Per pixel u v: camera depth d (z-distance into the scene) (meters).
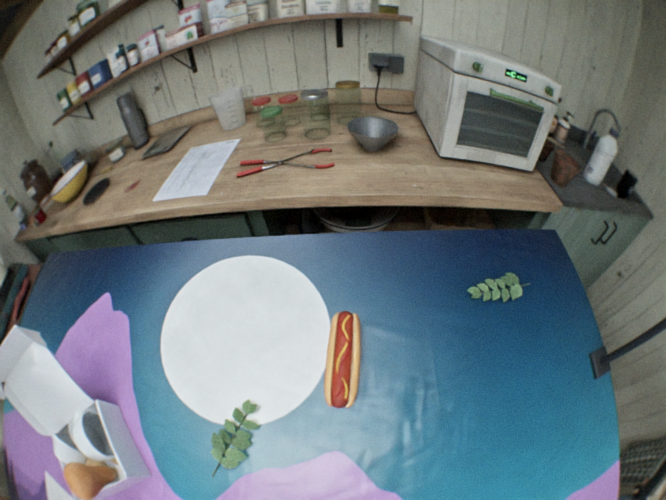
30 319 0.359
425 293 0.426
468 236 0.499
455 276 0.443
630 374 0.590
